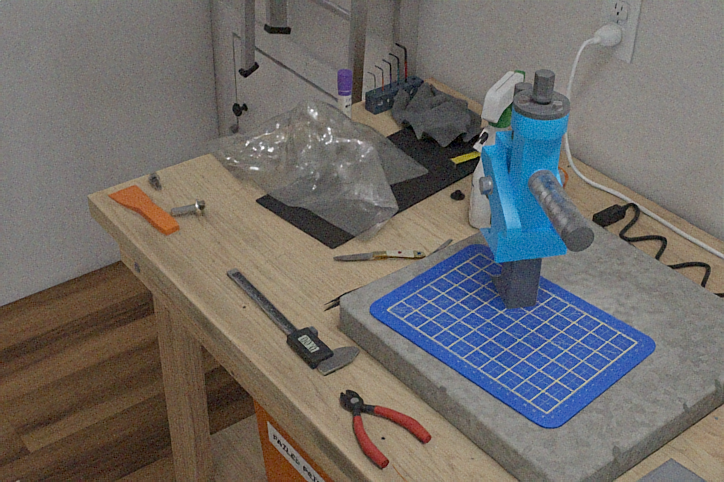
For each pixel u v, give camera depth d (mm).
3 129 2459
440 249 1532
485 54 1876
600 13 1628
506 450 1173
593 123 1720
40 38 2409
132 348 2561
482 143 1726
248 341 1365
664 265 1439
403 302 1360
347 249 1534
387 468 1190
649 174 1660
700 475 1187
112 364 2513
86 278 2786
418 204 1635
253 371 1342
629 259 1449
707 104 1523
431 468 1191
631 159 1680
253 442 2012
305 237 1558
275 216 1602
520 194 1248
